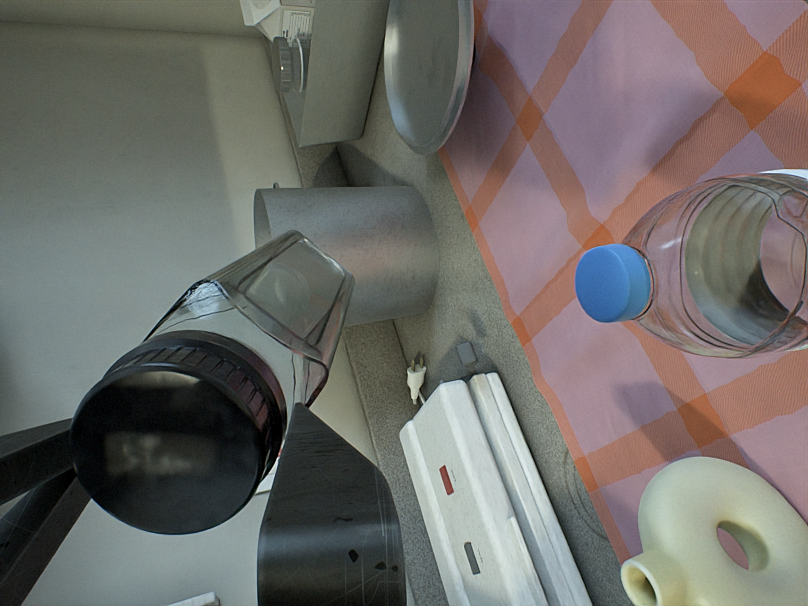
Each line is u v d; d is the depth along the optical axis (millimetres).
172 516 115
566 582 419
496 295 502
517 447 470
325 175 905
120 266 733
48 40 923
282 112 977
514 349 485
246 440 111
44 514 112
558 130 389
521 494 447
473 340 557
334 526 71
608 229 354
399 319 761
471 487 446
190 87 954
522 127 430
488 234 500
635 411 353
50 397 621
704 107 277
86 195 778
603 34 338
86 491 113
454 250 572
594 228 363
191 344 118
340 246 564
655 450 341
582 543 427
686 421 315
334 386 722
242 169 883
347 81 708
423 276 611
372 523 71
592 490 405
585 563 427
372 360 741
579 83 363
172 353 113
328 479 87
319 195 589
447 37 432
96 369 652
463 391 485
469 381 507
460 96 421
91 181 794
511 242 466
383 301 608
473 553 456
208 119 924
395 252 589
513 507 459
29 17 928
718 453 298
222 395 108
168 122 896
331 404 707
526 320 459
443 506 508
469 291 552
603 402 381
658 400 333
